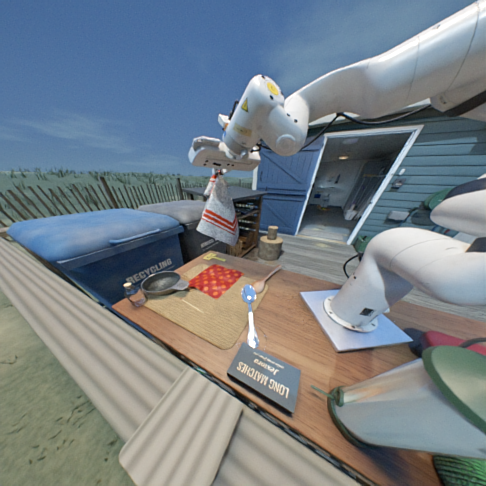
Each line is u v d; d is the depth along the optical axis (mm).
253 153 407
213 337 342
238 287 500
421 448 138
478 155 1554
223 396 149
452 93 219
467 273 161
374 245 277
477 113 230
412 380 133
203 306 423
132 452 118
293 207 2652
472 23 155
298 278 559
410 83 194
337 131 1907
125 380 195
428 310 434
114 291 633
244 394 255
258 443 151
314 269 1880
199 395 150
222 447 121
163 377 198
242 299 451
